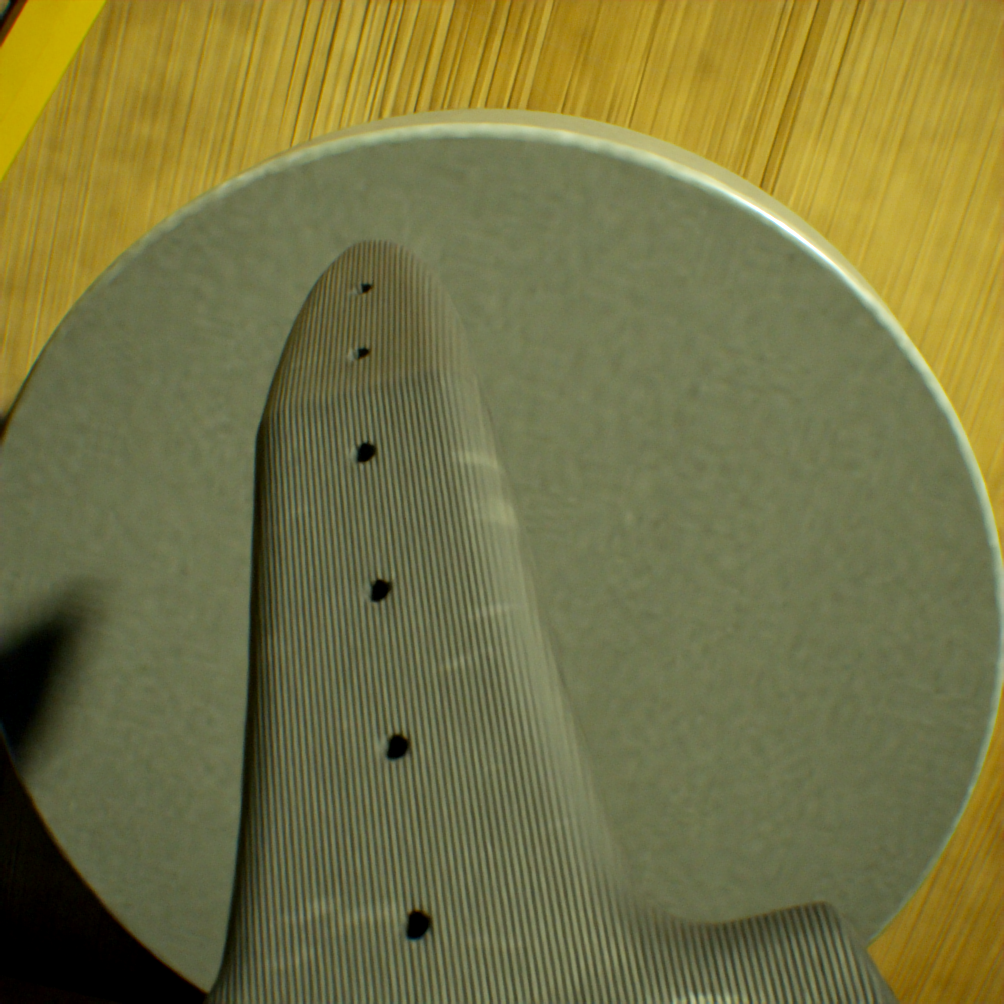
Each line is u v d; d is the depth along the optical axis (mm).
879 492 141
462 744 81
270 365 142
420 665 85
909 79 145
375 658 86
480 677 84
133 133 153
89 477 147
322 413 97
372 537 91
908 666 146
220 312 141
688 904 156
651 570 145
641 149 134
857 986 70
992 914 174
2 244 158
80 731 156
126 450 146
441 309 106
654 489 143
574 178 134
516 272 137
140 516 148
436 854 78
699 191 134
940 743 148
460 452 93
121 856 161
